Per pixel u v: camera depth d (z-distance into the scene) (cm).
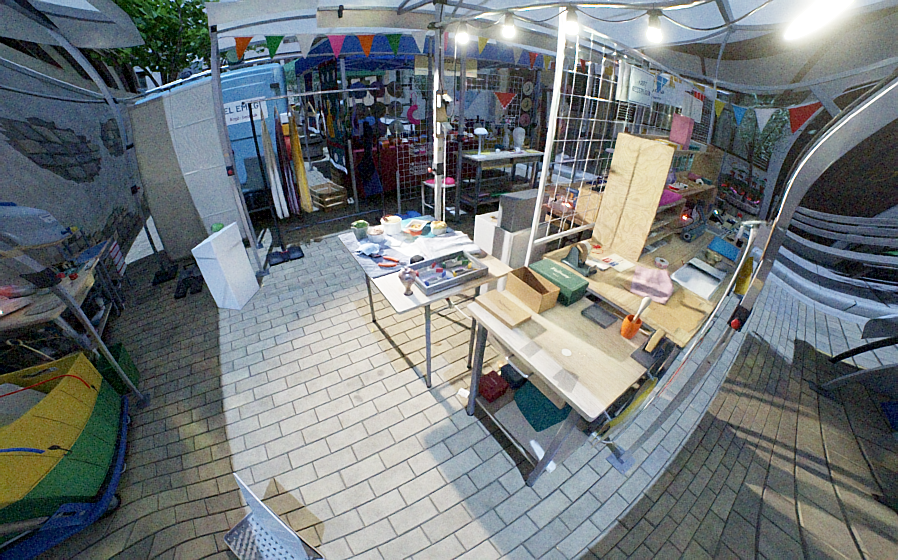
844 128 39.1
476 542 102.8
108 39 140.7
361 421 150.7
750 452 113.7
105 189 269.6
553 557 94.4
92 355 127.7
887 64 125.4
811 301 232.8
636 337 99.6
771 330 197.4
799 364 159.9
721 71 343.5
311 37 184.2
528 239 197.2
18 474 70.9
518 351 95.2
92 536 82.8
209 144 230.4
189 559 78.8
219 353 183.0
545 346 97.0
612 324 105.5
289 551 92.2
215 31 139.0
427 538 104.7
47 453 75.8
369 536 103.8
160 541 82.0
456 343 198.1
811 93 275.8
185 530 87.2
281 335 200.1
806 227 259.4
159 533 84.0
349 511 112.7
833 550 83.9
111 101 150.9
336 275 262.8
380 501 117.1
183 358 176.2
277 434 140.4
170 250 253.2
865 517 92.3
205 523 93.1
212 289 211.0
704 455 122.0
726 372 167.9
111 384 131.7
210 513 98.5
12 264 77.7
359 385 169.1
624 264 141.3
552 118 112.2
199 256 192.6
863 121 38.1
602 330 103.0
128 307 215.8
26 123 185.7
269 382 167.8
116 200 306.9
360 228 163.5
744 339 192.6
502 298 114.5
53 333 138.1
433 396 164.9
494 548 100.6
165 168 215.2
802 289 244.5
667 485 113.4
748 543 82.8
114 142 292.3
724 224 201.4
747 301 67.5
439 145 179.8
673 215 152.3
